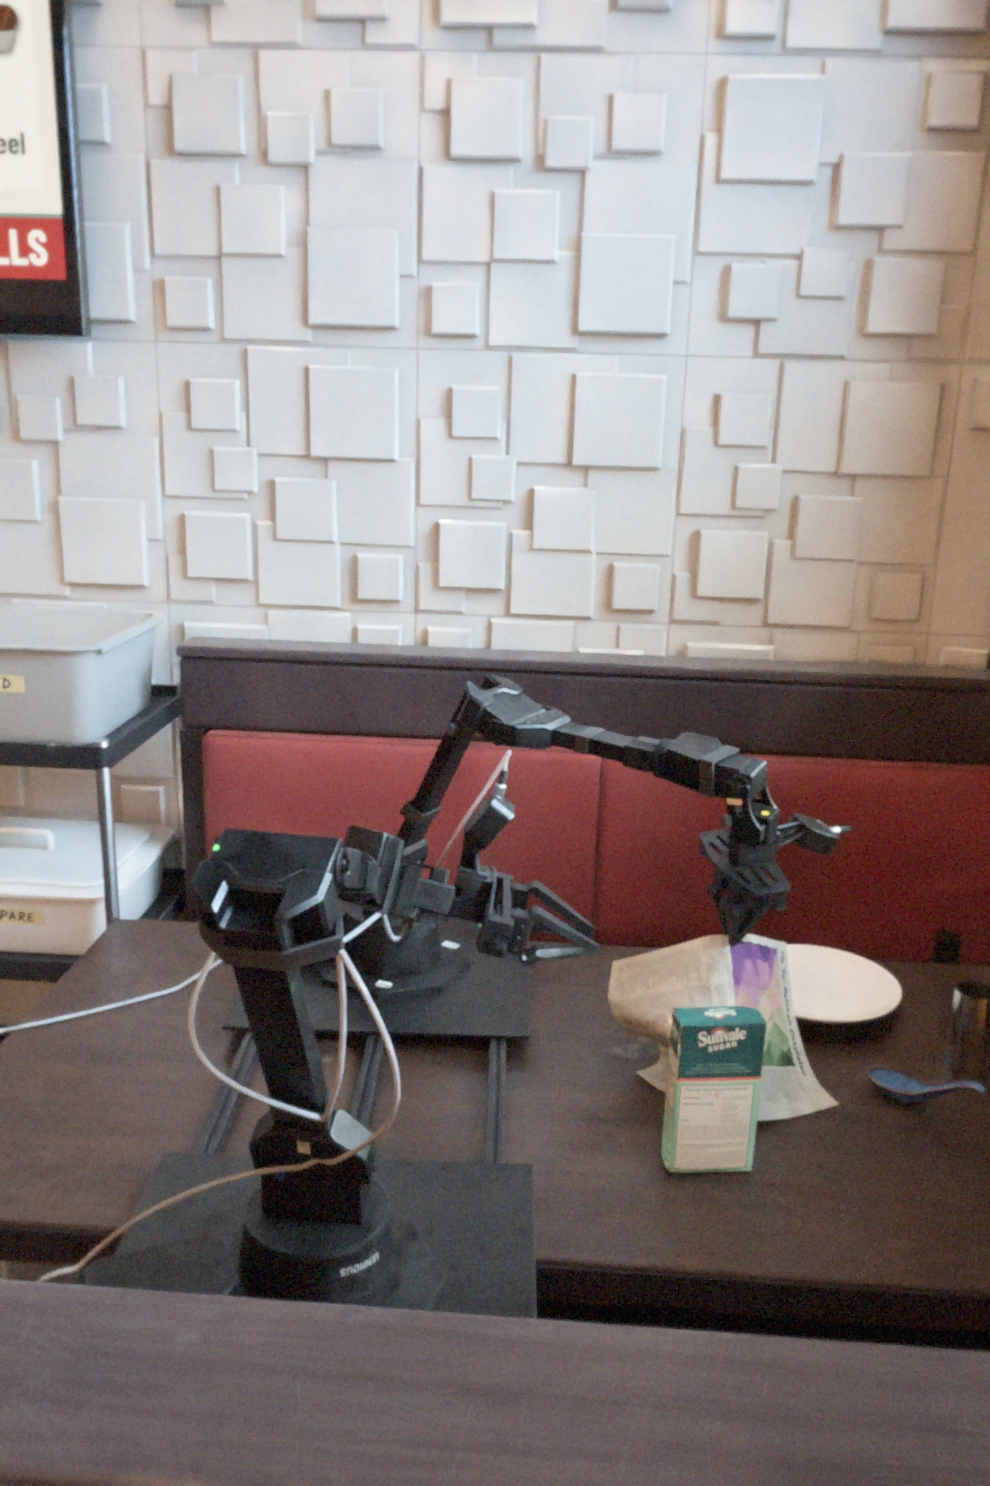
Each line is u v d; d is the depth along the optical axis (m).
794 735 2.174
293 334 2.287
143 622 2.222
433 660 2.180
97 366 2.335
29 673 2.018
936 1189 1.270
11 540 2.432
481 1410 0.564
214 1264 1.014
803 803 2.168
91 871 2.191
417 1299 1.045
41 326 2.209
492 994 1.599
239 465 2.351
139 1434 0.546
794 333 2.225
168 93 2.189
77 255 2.172
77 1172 1.257
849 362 2.237
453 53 2.144
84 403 2.338
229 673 2.215
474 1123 1.361
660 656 2.231
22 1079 1.421
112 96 2.203
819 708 2.158
